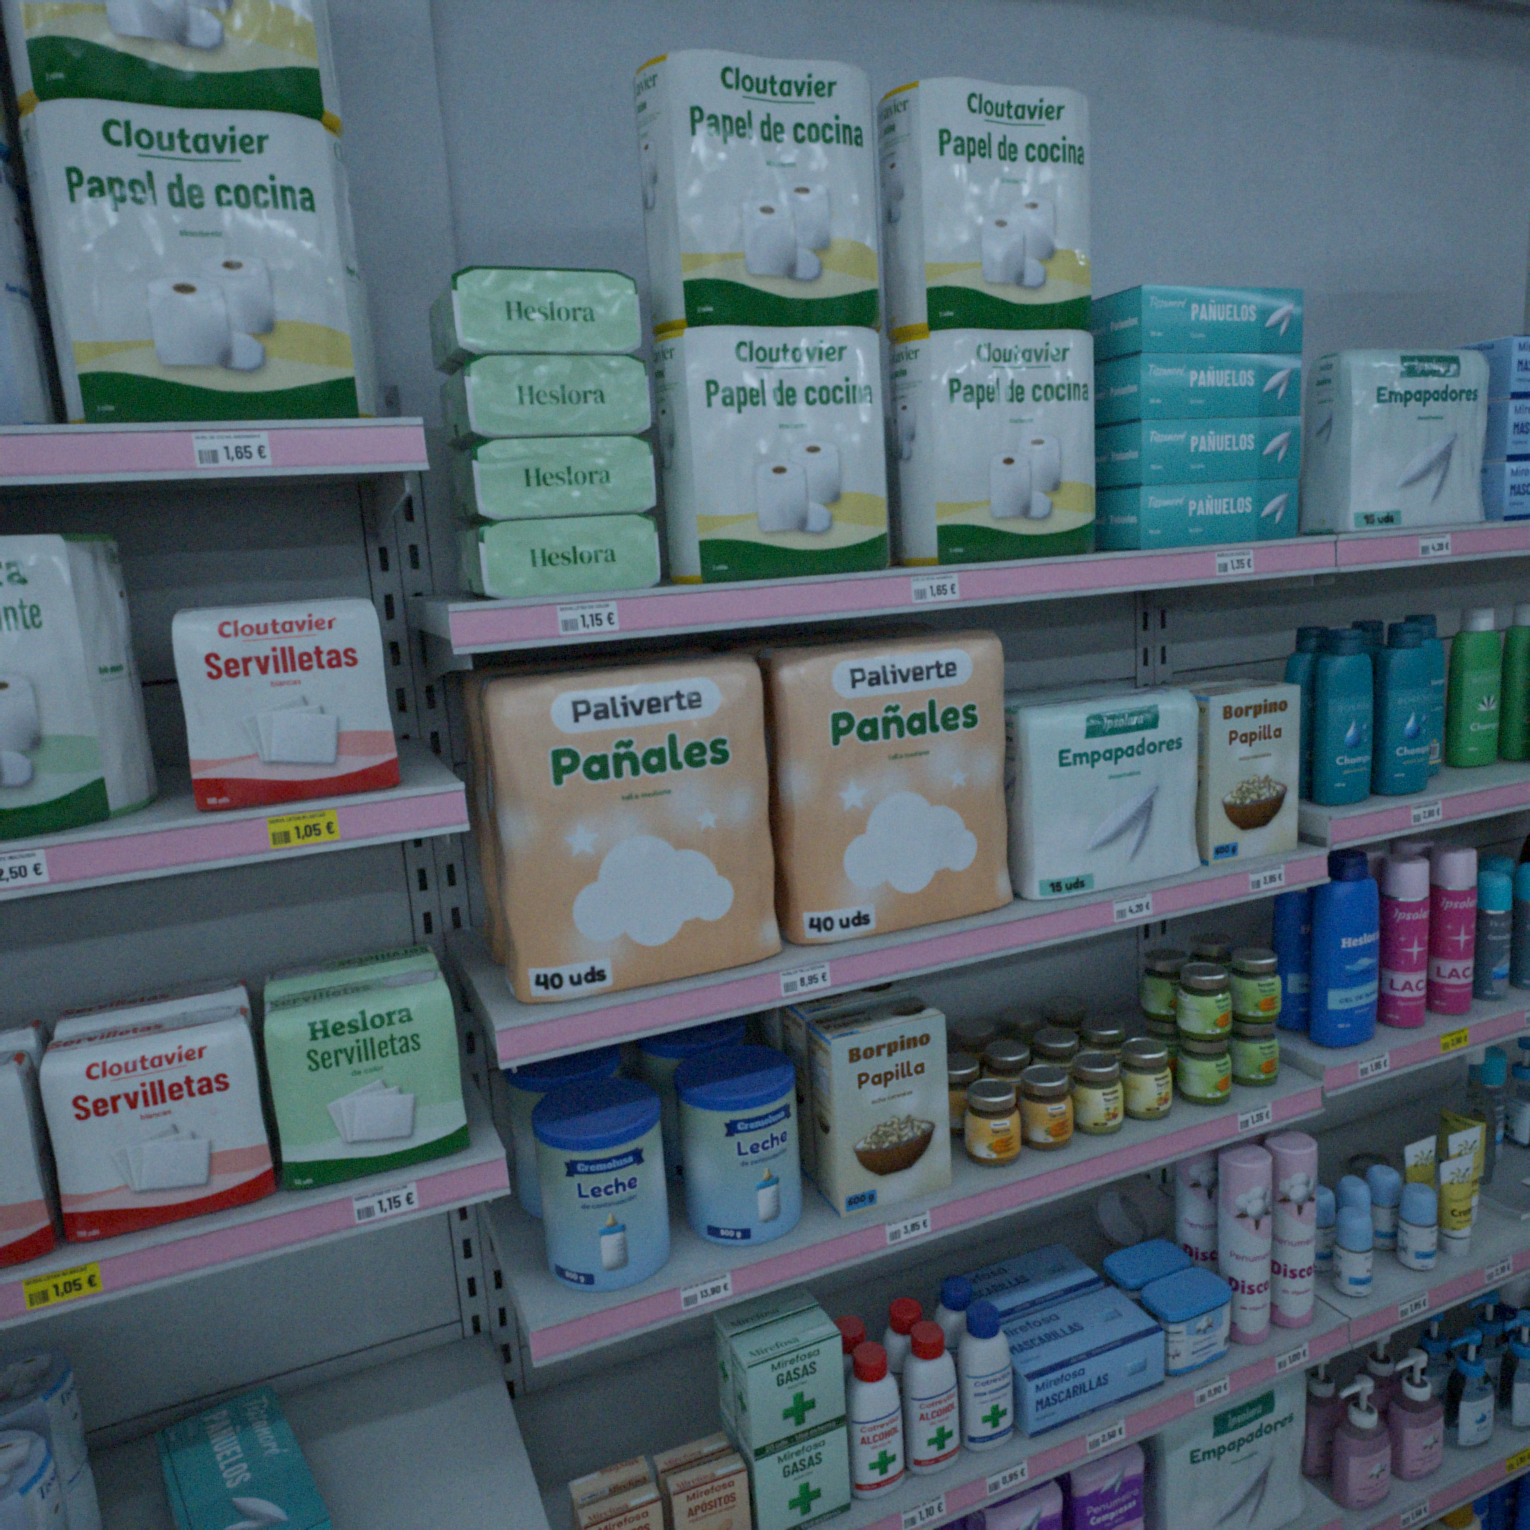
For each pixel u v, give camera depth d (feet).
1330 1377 5.453
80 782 3.046
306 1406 4.315
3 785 2.931
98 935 3.928
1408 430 4.595
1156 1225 5.366
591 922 3.595
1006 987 5.429
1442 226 6.511
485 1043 4.505
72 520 3.728
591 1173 3.715
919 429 3.924
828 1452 4.035
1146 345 4.090
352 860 4.212
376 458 3.114
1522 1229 5.435
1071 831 4.253
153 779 3.332
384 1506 3.835
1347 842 4.718
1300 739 4.910
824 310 3.624
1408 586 6.061
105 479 2.871
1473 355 4.705
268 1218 3.296
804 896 3.943
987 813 4.139
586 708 3.486
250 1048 3.284
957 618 5.042
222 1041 3.238
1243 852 4.615
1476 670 5.248
